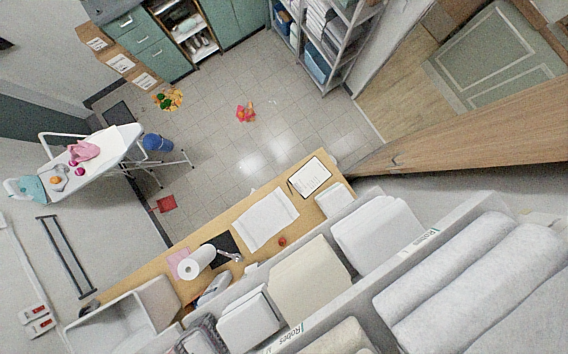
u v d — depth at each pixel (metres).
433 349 0.172
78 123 1.937
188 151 2.015
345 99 2.076
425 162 0.746
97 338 0.859
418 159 0.836
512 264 0.186
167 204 1.953
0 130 1.274
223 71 2.108
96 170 1.110
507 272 0.184
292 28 1.780
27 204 1.068
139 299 0.793
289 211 1.055
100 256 1.251
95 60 1.722
